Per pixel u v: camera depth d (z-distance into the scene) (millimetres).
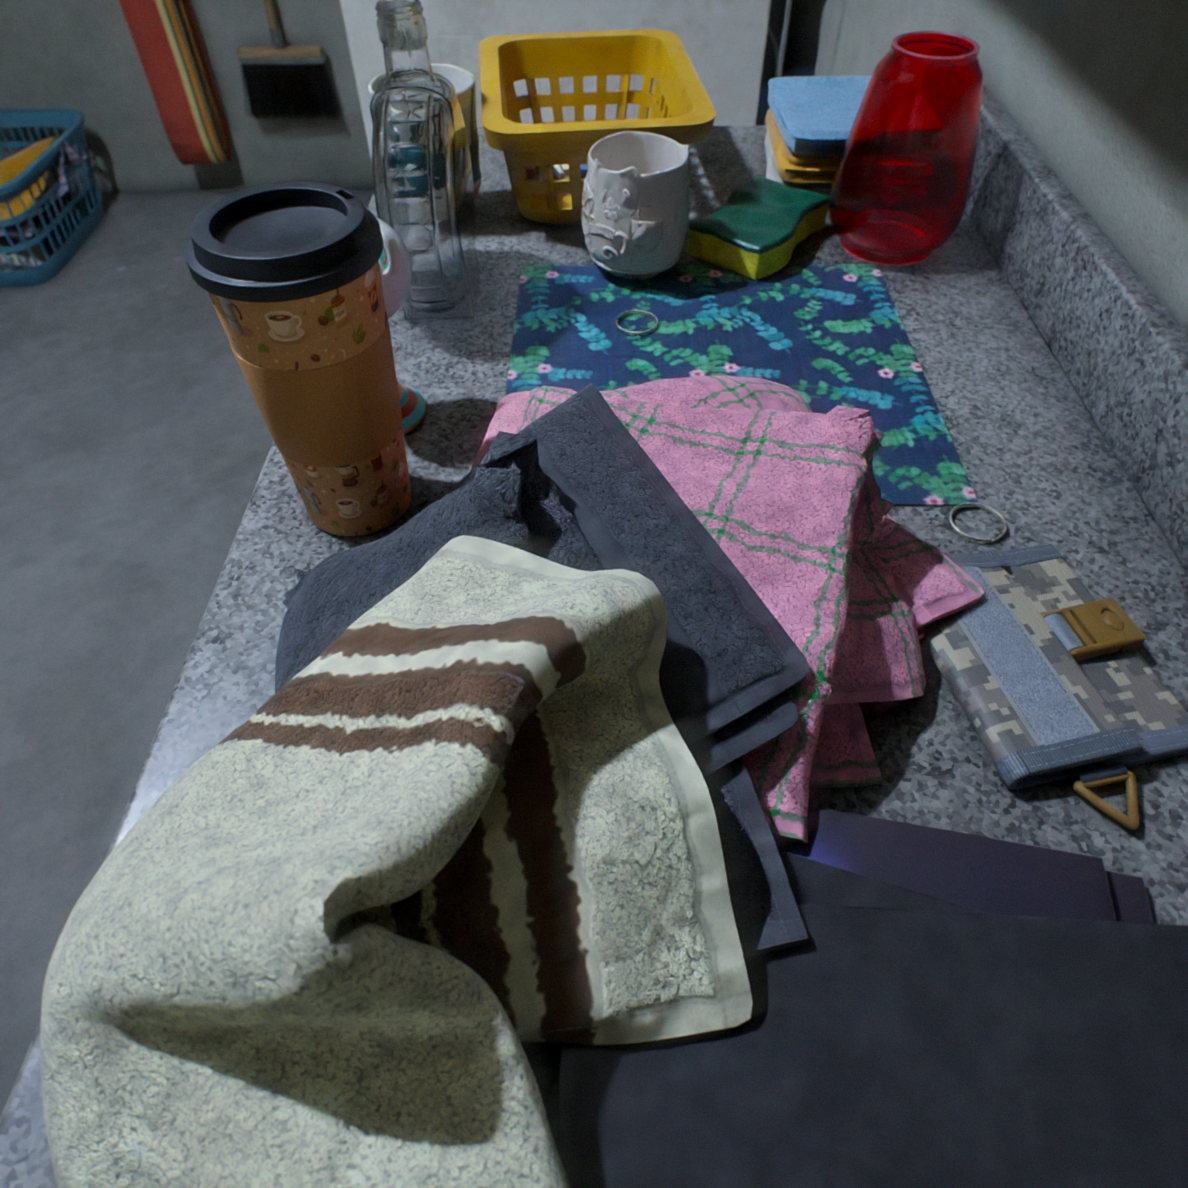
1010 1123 252
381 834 220
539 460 375
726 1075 260
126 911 227
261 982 198
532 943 256
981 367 567
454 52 1234
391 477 450
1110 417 509
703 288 634
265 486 495
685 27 1210
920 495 483
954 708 390
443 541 351
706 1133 250
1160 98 493
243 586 443
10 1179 275
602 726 294
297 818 249
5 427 1930
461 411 540
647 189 577
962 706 384
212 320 2220
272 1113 221
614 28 1212
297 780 265
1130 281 502
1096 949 285
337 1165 214
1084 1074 261
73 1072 230
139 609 1569
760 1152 247
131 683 1459
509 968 255
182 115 2419
